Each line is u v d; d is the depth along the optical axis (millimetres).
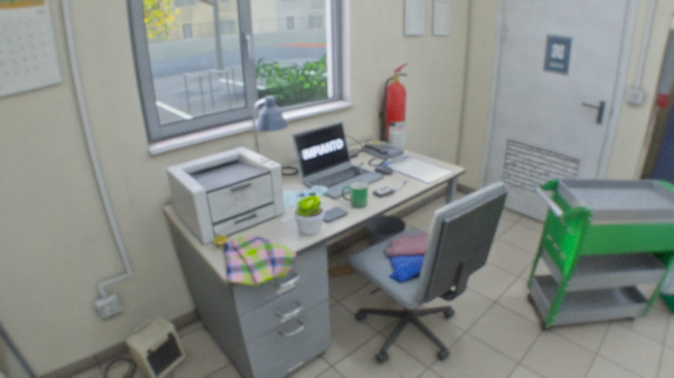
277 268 1235
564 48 2261
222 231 1350
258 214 1438
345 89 2201
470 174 3237
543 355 1627
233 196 1340
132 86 1376
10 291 1229
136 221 1565
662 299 1843
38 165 1205
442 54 2670
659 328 1642
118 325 1635
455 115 3051
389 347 1775
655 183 1661
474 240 1390
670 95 3001
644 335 1618
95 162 1353
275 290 1334
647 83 1895
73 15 1124
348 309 2040
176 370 1625
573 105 2346
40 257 1295
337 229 1422
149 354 1464
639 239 1459
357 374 1630
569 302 1854
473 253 1440
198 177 1456
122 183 1472
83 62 1211
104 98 1314
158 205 1617
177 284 1808
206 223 1298
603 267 1739
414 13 2311
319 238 1367
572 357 1583
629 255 1808
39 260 1295
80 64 1206
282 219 1501
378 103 2374
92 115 1301
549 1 2221
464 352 1710
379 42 2206
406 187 1753
